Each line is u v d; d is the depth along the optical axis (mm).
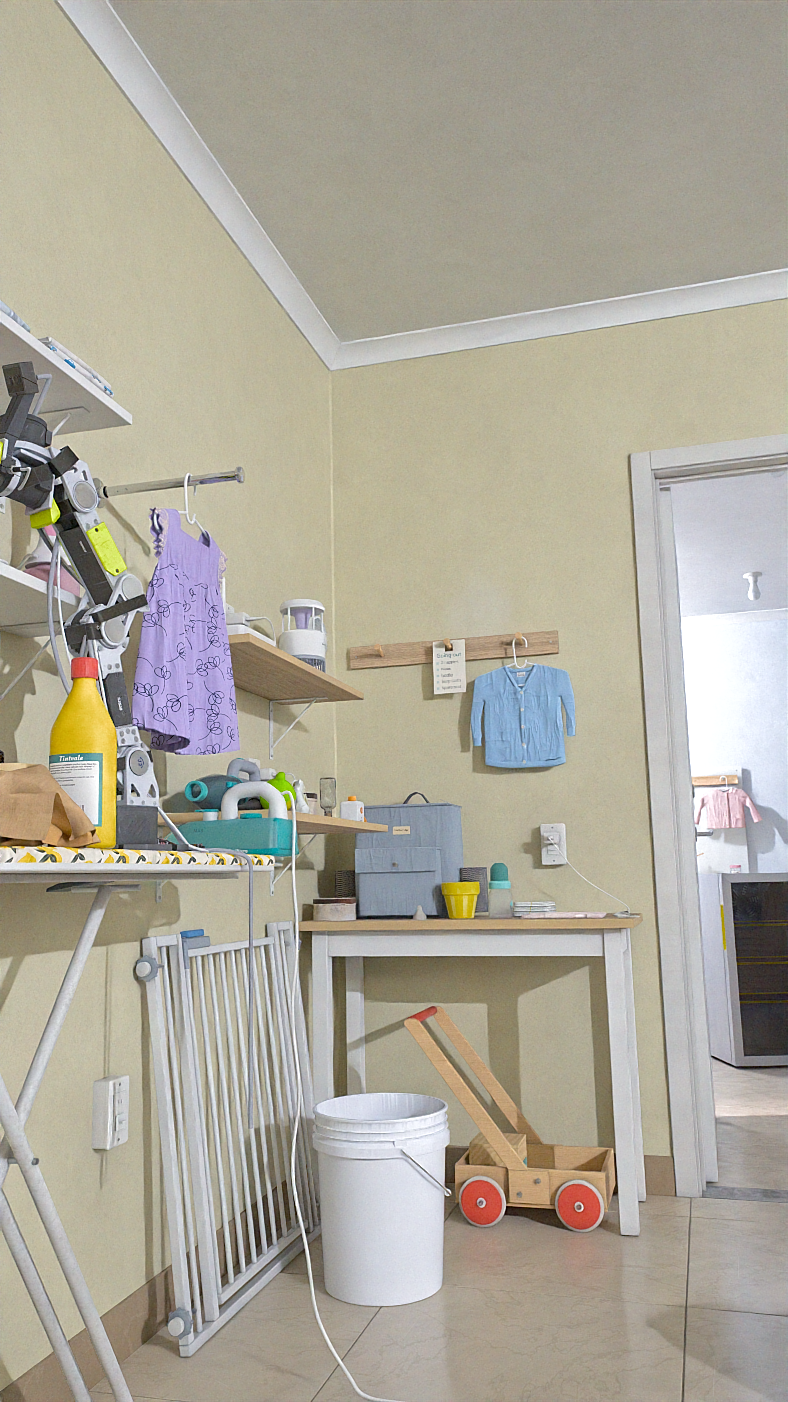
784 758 7221
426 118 2539
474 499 3425
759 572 6403
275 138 2595
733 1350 2014
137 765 1597
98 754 1417
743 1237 2626
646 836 3128
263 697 2879
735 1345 2035
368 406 3575
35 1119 1820
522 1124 3018
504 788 3262
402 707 3388
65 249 2089
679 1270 2415
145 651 1883
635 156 2690
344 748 3421
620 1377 1913
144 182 2427
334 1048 3250
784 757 7222
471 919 2858
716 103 2517
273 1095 2786
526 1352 2017
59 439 2021
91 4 2178
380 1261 2249
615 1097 2693
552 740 3191
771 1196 2937
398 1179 2272
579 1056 3089
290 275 3153
